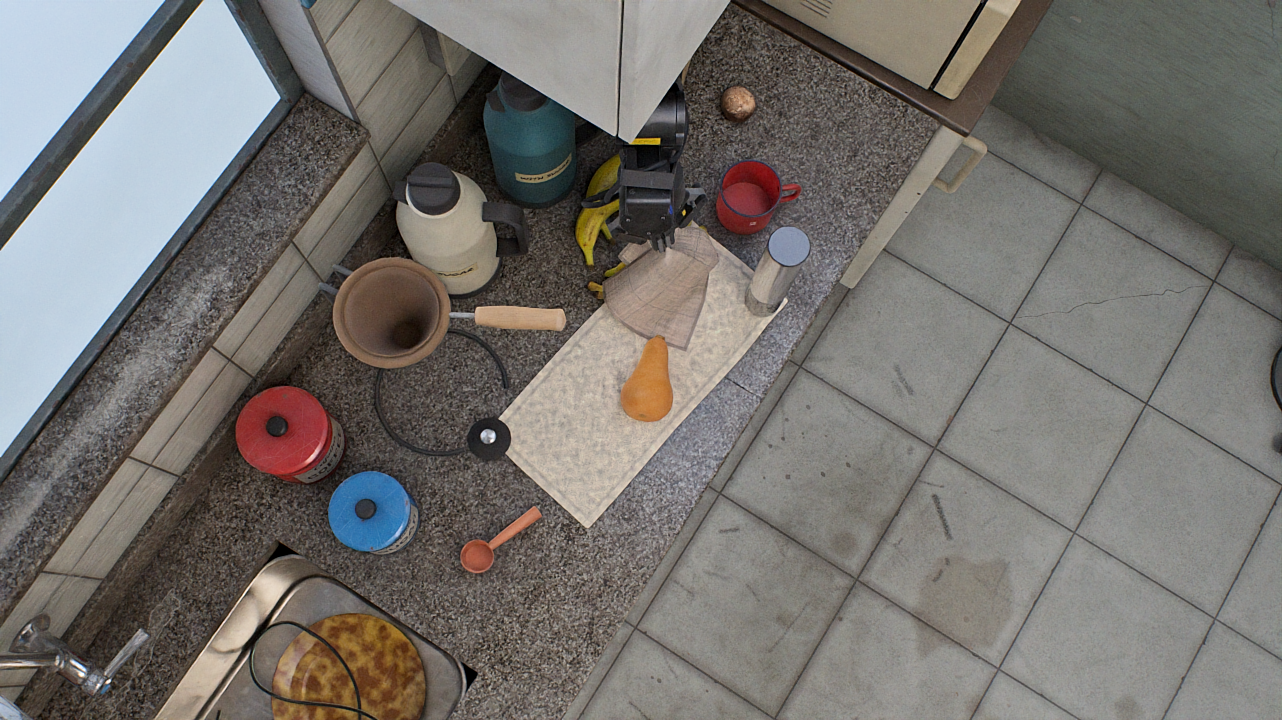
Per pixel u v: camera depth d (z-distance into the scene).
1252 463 2.481
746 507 2.443
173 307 1.314
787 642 2.383
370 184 1.498
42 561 1.252
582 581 1.537
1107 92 2.389
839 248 1.646
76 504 1.264
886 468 2.466
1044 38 2.355
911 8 1.570
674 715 2.348
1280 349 2.529
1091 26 2.246
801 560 2.420
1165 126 2.378
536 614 1.527
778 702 2.357
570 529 1.552
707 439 1.582
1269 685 2.379
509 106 1.407
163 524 1.499
